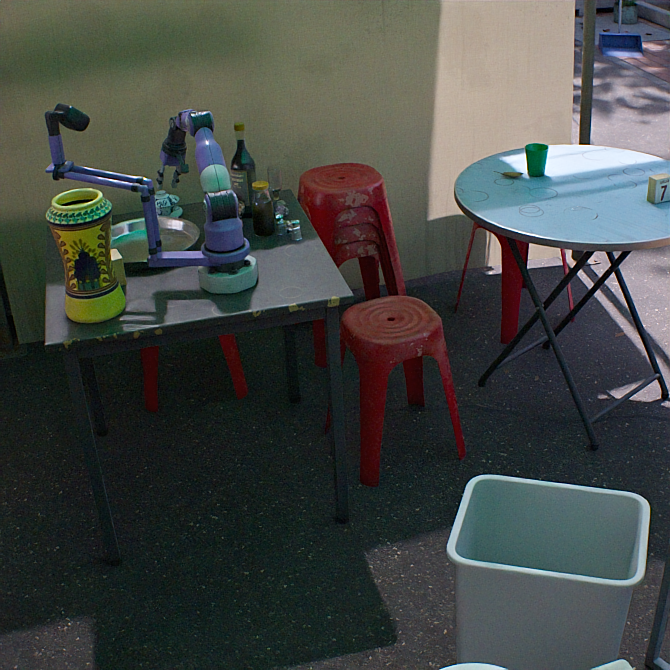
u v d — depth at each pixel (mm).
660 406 3282
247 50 3474
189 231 2831
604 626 1982
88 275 2368
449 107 3795
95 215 2295
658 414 3243
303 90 3599
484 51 3711
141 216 2980
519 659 2105
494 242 4123
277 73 3547
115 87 3422
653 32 7837
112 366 3675
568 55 3812
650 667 2316
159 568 2727
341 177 3480
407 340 2857
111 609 2591
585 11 3726
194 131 2499
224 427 3306
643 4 8273
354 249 3457
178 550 2790
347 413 3345
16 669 2407
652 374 3454
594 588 1933
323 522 2871
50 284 2614
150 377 3362
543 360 3571
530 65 3772
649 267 4170
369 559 2726
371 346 2857
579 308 3441
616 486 2936
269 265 2643
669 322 3762
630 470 2998
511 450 3122
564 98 3892
